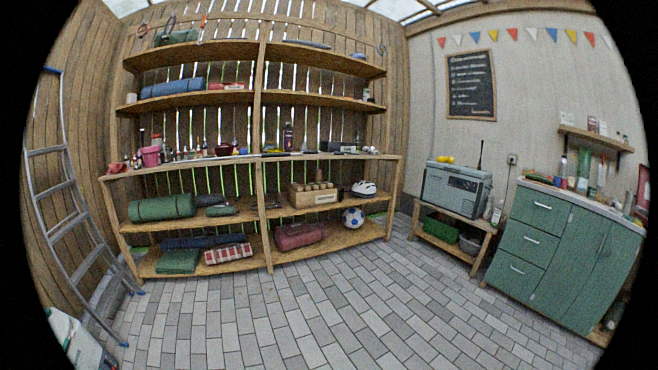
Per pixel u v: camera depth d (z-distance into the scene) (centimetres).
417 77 189.2
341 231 170.5
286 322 80.2
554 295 36.7
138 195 89.5
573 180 47.8
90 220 34.2
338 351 64.5
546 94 61.6
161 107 83.9
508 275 73.8
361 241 154.1
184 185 117.0
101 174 61.6
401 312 87.7
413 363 53.2
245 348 58.5
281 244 128.3
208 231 135.7
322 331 76.6
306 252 134.5
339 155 121.4
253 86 125.3
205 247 121.7
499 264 81.8
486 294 85.5
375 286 112.0
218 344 55.5
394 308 91.5
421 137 203.3
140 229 66.1
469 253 119.1
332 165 180.4
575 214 34.0
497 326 56.7
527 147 91.9
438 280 111.9
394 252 152.4
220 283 99.7
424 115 193.3
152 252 94.3
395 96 196.6
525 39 56.9
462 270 117.4
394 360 57.0
